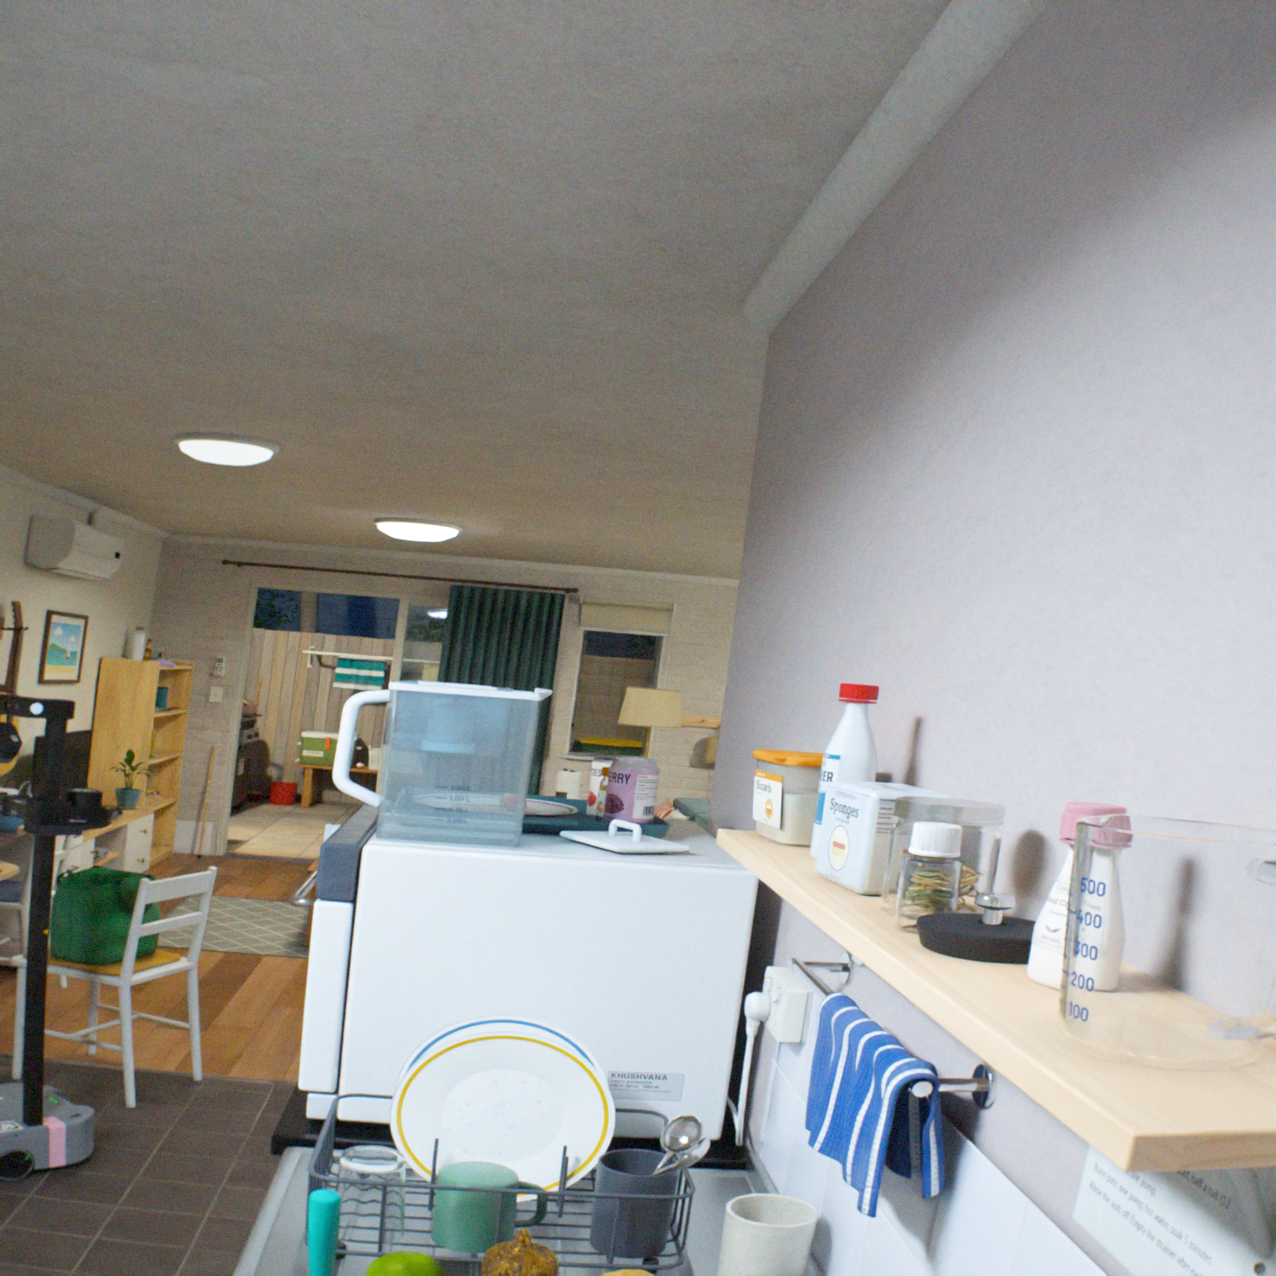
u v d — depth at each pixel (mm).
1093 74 926
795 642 1766
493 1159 1370
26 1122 2876
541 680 8174
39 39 1284
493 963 1563
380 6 1215
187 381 3244
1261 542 664
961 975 698
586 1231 1331
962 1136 922
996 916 769
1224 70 720
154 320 2616
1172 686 743
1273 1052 554
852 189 1597
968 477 1148
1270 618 648
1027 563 989
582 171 1671
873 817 960
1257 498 671
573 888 1573
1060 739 889
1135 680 790
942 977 690
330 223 1945
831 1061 1098
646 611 8291
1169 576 762
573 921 1573
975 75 1199
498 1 1196
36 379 3298
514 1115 1387
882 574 1387
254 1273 1130
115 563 6391
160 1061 3900
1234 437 700
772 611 1949
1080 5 954
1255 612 663
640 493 4764
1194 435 747
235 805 10439
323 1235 980
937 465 1241
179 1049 4049
